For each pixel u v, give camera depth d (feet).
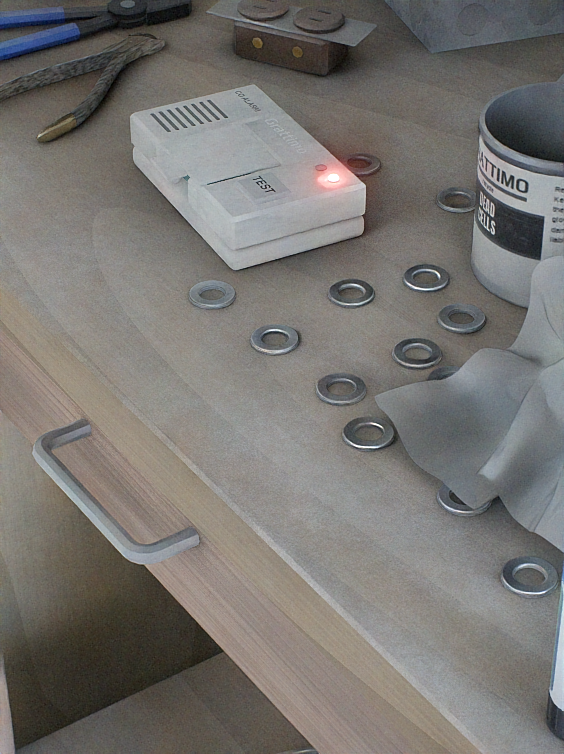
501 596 2.513
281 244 3.186
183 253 3.226
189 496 2.789
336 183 3.203
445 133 3.572
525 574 2.549
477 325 3.026
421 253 3.221
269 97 3.697
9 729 4.958
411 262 3.197
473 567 2.561
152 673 6.420
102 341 3.010
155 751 5.441
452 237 3.263
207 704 5.593
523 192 2.964
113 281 3.154
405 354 2.975
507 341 3.003
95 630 6.145
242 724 5.526
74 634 6.096
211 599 3.100
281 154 3.287
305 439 2.796
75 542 5.888
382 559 2.575
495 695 2.363
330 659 2.567
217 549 3.009
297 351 2.983
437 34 3.833
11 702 6.084
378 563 2.569
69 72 3.759
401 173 3.447
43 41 3.856
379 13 4.011
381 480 2.716
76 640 6.116
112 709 5.579
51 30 3.872
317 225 3.200
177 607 6.325
